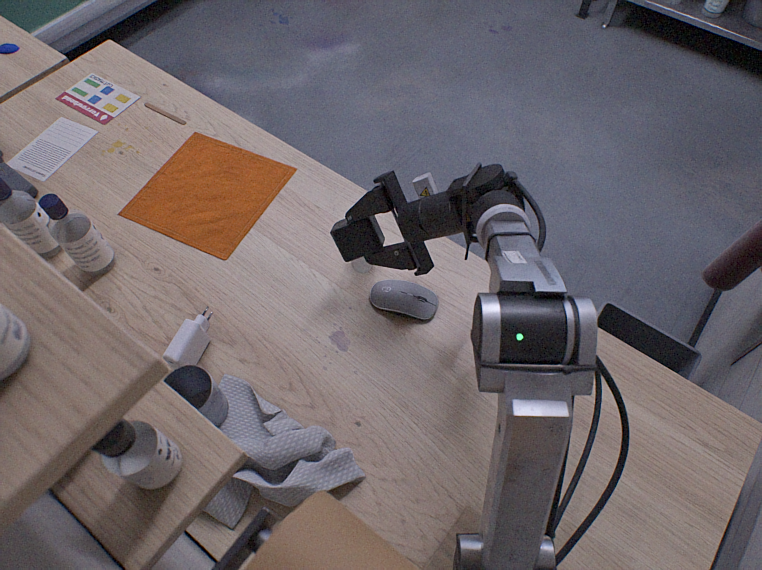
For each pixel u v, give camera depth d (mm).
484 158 2273
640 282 1952
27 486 229
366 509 707
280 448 686
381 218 961
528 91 2497
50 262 910
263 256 918
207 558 667
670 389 795
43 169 1020
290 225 953
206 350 826
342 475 705
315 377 803
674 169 2243
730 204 2145
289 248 926
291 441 694
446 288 885
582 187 2189
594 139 2334
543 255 2013
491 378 426
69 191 992
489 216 565
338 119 2395
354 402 783
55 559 298
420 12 2822
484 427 764
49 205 767
